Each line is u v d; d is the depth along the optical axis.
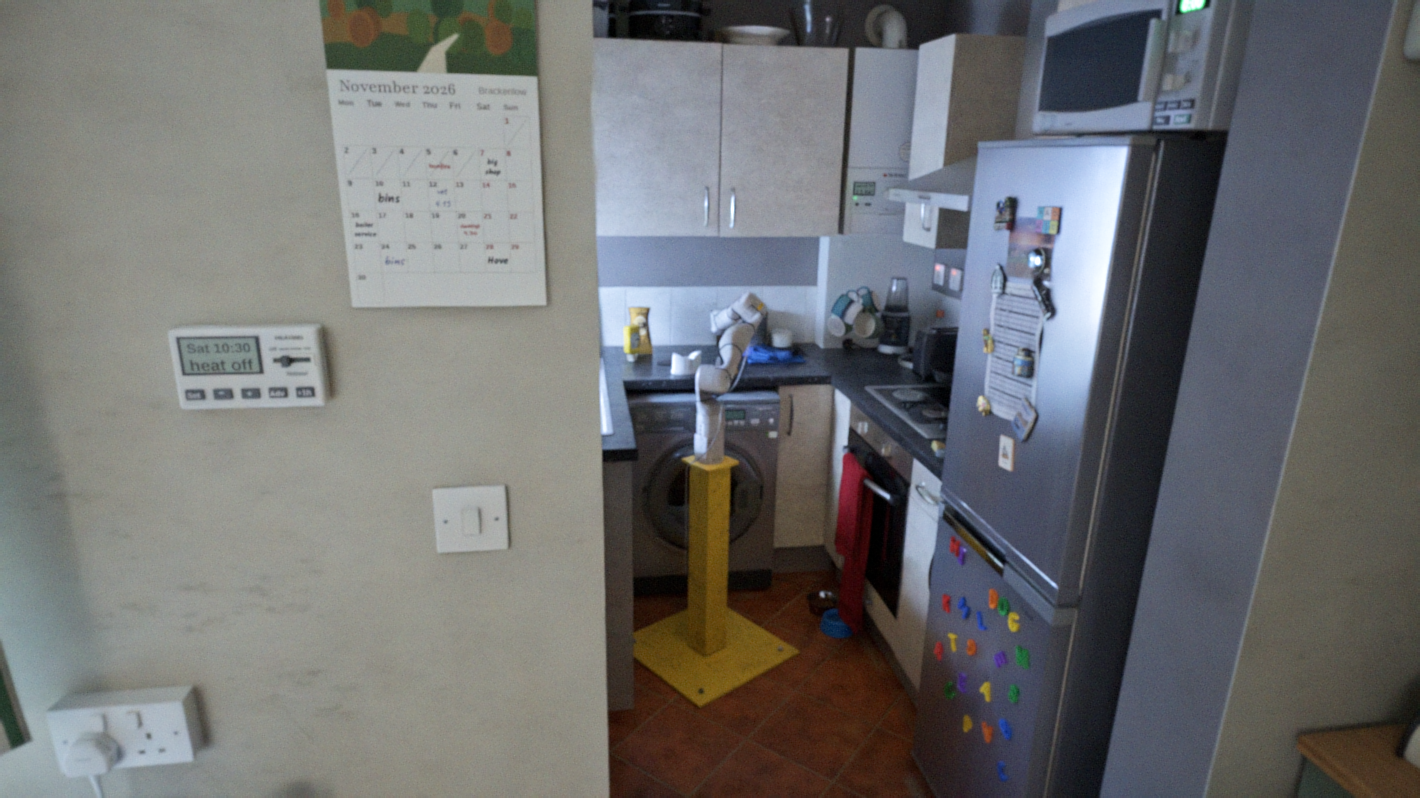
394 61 0.831
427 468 0.970
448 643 1.041
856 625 2.954
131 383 0.889
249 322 0.890
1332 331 1.116
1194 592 1.351
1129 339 1.491
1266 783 1.354
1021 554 1.762
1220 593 1.296
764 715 2.626
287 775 1.059
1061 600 1.638
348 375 0.923
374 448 0.952
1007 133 2.853
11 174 0.814
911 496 2.524
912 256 3.623
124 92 0.809
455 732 1.080
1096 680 1.715
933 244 2.940
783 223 3.297
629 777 2.353
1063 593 1.634
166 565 0.953
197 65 0.812
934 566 2.201
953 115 2.805
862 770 2.399
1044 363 1.653
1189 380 1.349
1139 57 1.457
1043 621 1.684
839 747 2.490
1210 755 1.327
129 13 0.790
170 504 0.934
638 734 2.529
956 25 3.374
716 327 3.205
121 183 0.832
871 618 3.073
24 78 0.792
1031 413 1.689
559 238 0.917
